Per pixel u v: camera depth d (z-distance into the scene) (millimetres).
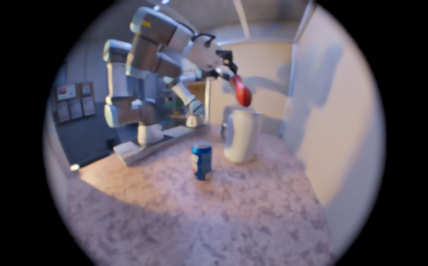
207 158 240
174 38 144
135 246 92
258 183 273
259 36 1027
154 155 382
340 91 152
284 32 827
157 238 119
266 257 95
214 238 135
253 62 679
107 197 159
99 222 98
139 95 3081
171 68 228
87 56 675
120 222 121
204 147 236
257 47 609
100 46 804
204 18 1002
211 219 171
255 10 714
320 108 268
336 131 177
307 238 105
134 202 175
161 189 229
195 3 667
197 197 221
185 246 116
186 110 2231
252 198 222
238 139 334
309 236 107
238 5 270
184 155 405
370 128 62
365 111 73
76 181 148
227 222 165
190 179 277
